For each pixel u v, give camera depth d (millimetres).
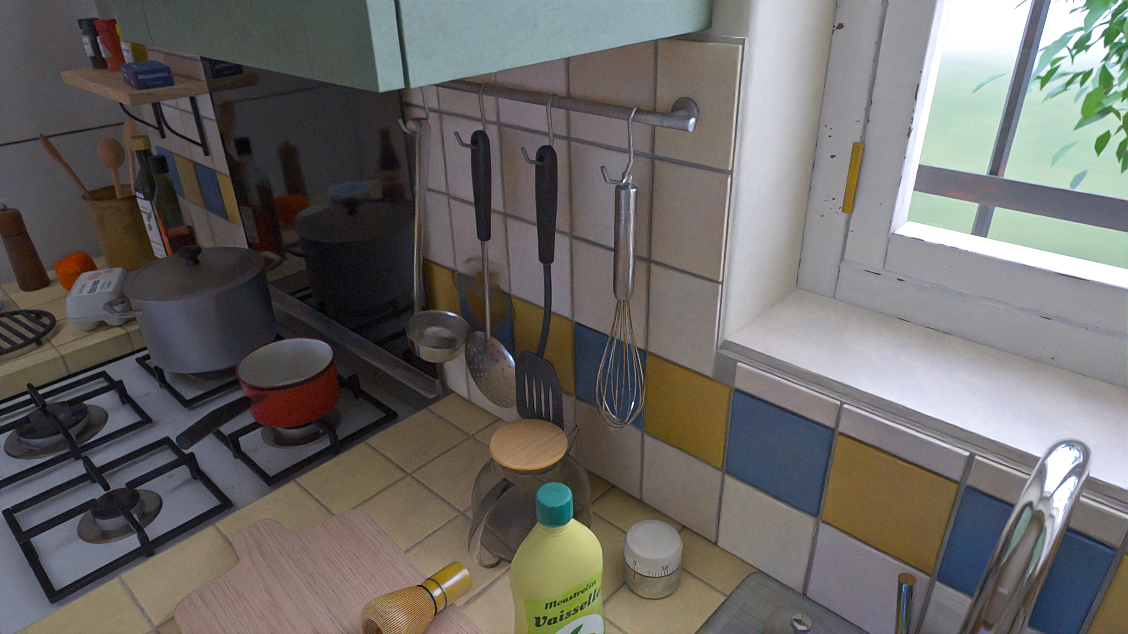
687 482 824
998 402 618
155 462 1062
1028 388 635
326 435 1102
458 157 896
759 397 712
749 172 660
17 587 863
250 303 1202
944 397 627
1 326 1333
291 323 1386
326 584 774
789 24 630
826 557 722
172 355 1177
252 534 842
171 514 965
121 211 1512
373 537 832
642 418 839
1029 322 663
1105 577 546
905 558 658
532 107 775
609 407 871
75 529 945
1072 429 583
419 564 821
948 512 611
